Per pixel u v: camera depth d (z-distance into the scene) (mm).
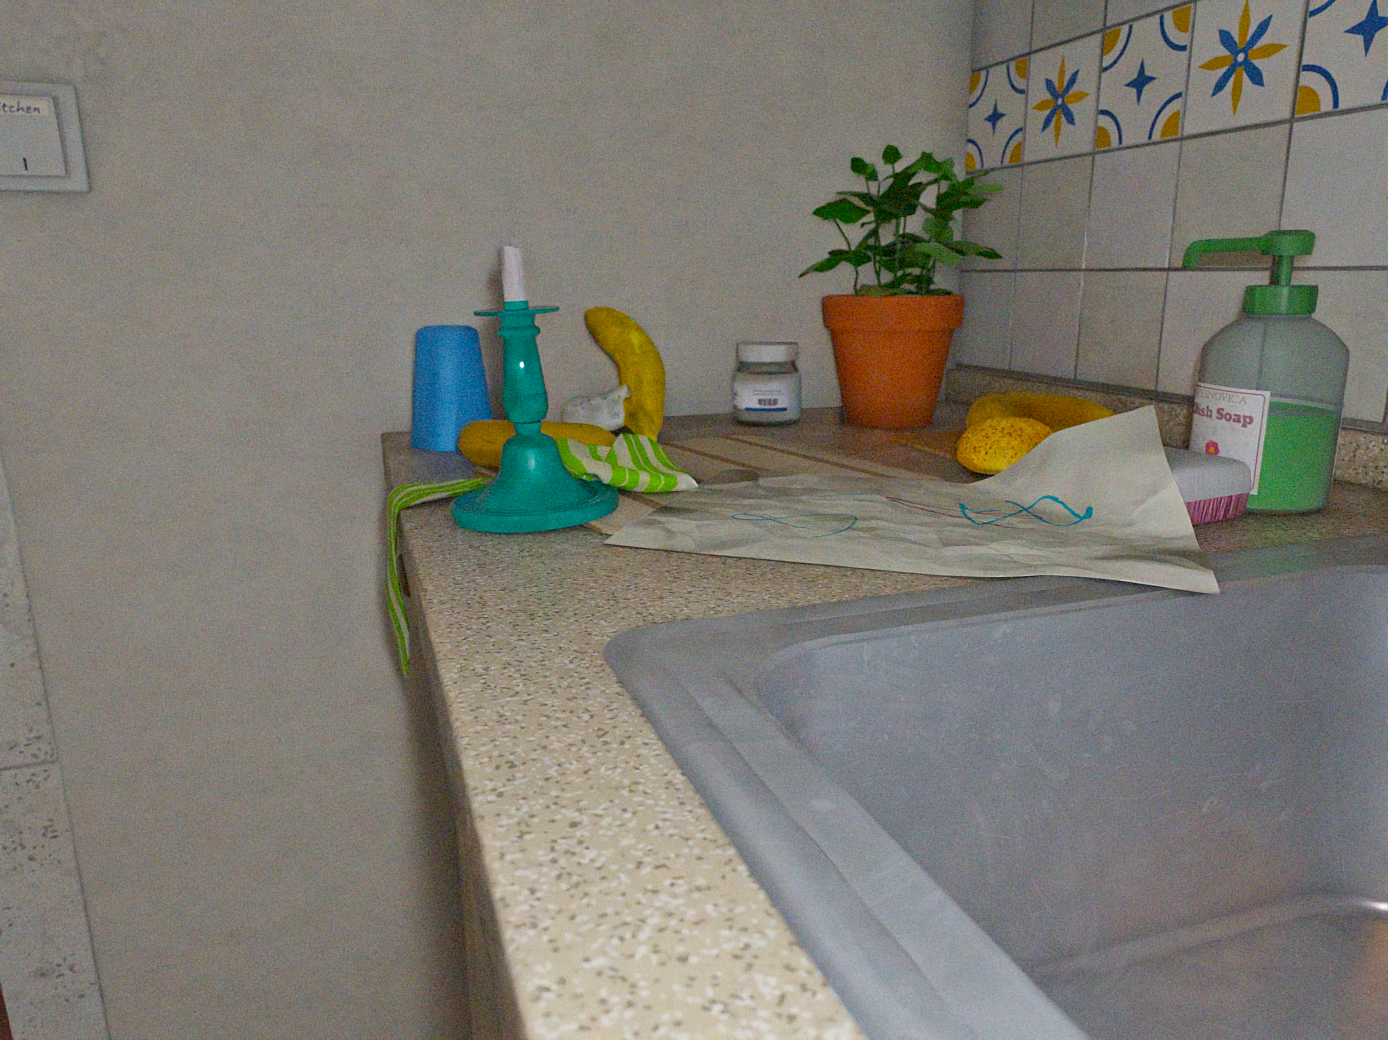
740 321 1017
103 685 899
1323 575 467
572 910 228
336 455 919
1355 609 474
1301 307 571
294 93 841
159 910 963
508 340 570
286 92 839
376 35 851
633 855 249
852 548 519
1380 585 472
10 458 835
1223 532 548
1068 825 440
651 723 319
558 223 936
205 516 894
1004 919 437
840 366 929
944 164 900
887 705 399
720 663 362
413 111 873
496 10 876
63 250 813
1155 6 797
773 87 972
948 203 892
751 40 955
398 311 908
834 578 473
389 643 976
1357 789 489
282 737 963
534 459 580
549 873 242
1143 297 837
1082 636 425
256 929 999
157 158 819
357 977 1046
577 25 901
